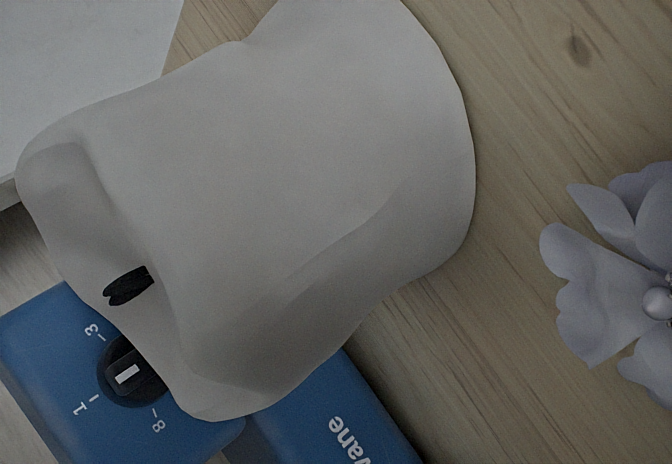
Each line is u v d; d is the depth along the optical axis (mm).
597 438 178
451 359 209
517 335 180
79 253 163
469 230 173
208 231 122
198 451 219
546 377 180
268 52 148
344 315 146
